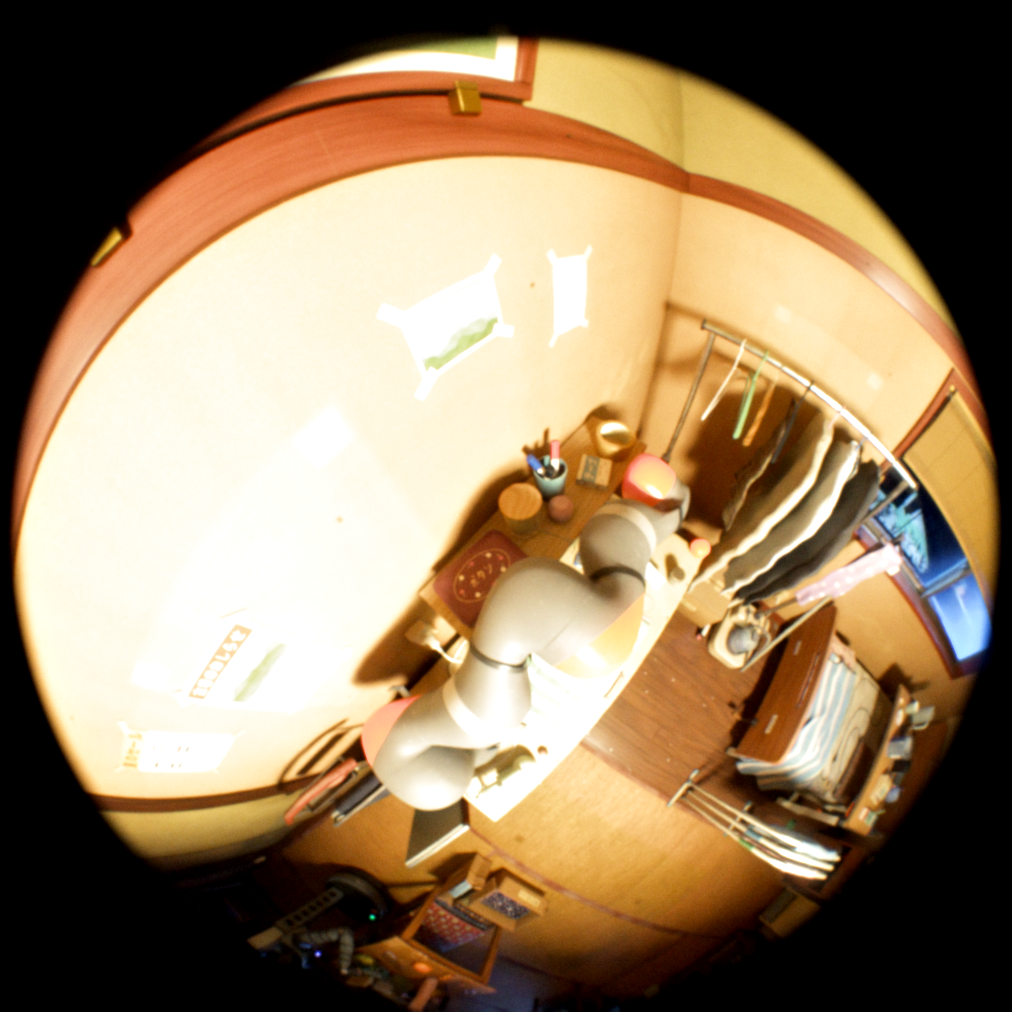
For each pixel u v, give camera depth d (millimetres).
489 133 113
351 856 995
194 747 243
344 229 145
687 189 346
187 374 123
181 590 195
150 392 100
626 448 664
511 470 637
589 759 1279
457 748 480
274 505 266
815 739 631
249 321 143
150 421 111
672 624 1556
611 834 1020
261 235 97
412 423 365
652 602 889
